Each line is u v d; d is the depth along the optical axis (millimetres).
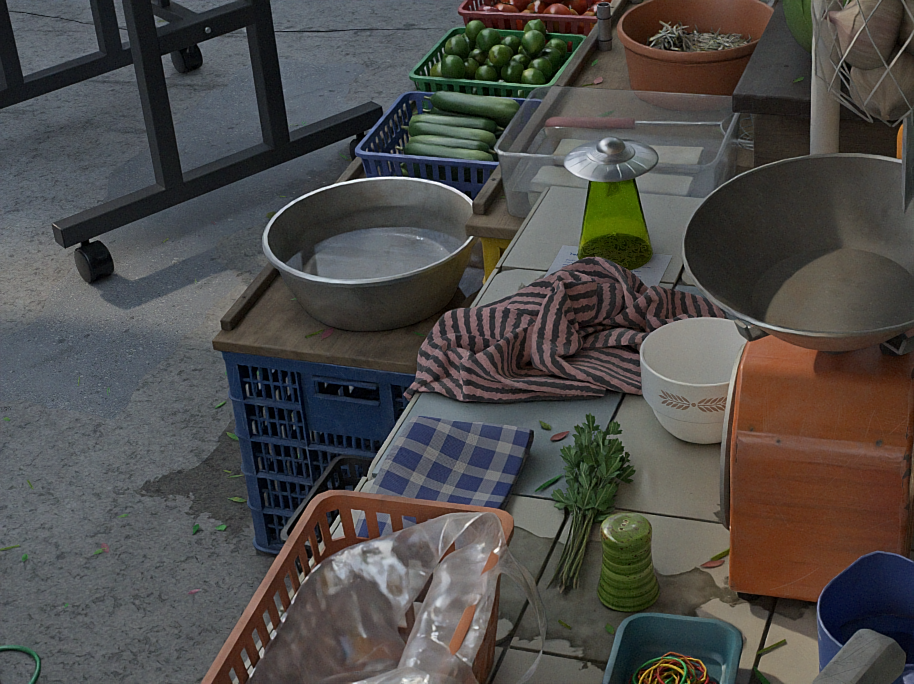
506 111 3038
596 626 1504
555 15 3349
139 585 2883
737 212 1493
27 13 5101
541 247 2059
